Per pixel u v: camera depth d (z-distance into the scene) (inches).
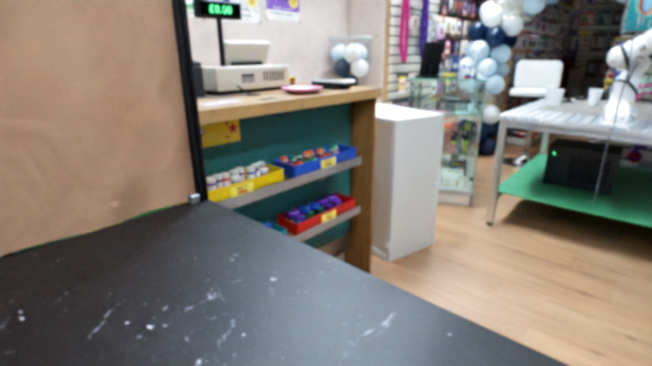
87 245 24.32
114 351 15.61
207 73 53.76
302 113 59.09
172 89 28.69
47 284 20.14
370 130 66.29
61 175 24.39
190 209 29.98
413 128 72.97
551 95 100.88
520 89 137.05
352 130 68.98
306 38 153.12
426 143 76.31
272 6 137.36
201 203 31.17
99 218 26.54
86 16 23.36
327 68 166.03
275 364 15.02
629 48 70.83
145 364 14.96
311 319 17.59
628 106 74.13
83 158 25.01
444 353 15.53
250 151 53.09
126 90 26.40
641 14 109.28
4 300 18.76
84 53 23.71
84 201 25.64
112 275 21.03
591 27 291.19
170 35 27.67
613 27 282.07
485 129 154.57
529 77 146.77
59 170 24.26
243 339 16.34
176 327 17.04
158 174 29.50
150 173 29.07
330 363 15.07
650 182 99.85
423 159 77.09
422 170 77.83
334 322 17.39
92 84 24.43
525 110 93.71
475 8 249.71
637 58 70.76
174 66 28.39
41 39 22.09
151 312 18.02
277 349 15.79
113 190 26.89
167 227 26.88
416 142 74.52
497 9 142.30
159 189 29.83
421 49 174.50
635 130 71.34
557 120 80.01
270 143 55.52
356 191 72.06
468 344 16.00
